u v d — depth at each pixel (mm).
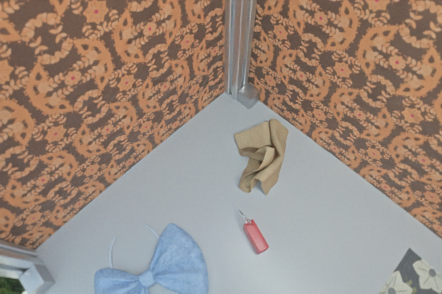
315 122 560
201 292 452
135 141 523
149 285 444
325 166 575
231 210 530
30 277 430
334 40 400
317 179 561
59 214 481
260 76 590
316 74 472
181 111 579
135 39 369
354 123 482
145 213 525
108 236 502
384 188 535
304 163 578
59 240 496
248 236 493
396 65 354
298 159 583
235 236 506
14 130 312
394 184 506
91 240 498
